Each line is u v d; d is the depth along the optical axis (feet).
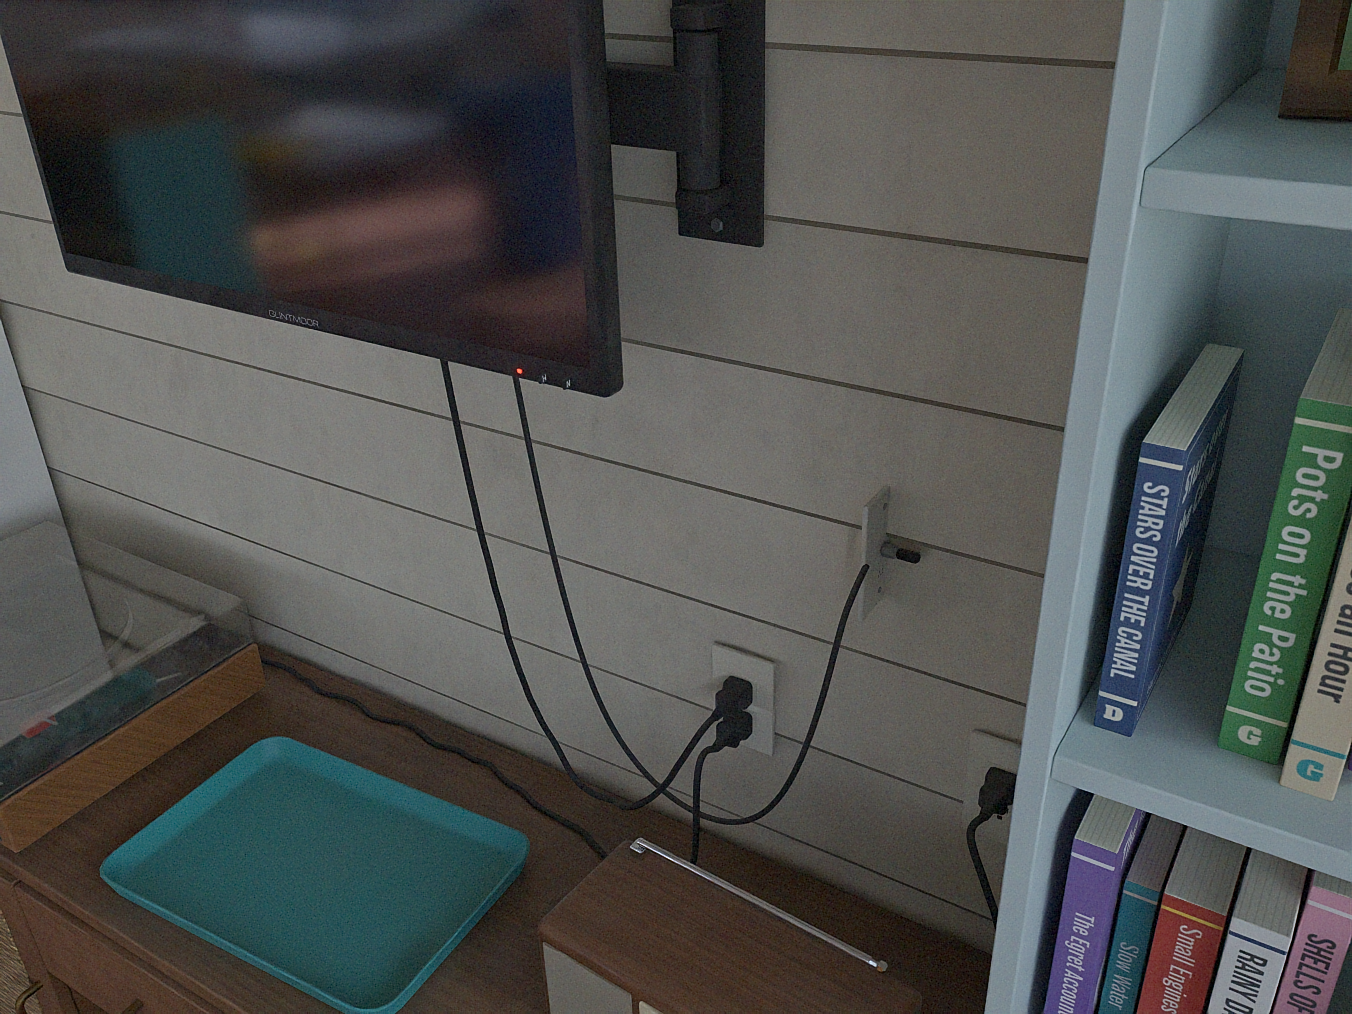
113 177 3.963
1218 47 1.993
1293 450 1.955
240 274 3.822
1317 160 1.737
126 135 3.834
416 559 4.689
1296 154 1.773
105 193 4.024
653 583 4.024
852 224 3.089
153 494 5.528
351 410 4.534
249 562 5.366
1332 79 1.930
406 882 4.197
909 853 3.930
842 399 3.357
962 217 2.929
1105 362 1.869
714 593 3.897
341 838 4.394
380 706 5.091
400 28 3.059
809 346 3.315
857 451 3.390
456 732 4.926
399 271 3.431
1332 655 2.009
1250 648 2.137
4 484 5.749
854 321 3.215
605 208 3.004
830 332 3.265
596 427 3.874
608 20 3.222
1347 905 2.307
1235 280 2.617
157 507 5.556
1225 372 2.276
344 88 3.248
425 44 3.037
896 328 3.158
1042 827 2.342
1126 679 2.237
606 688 4.421
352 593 5.041
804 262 3.233
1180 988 2.539
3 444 5.698
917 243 3.045
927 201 2.962
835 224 3.114
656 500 3.889
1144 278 1.924
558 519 4.155
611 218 3.036
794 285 3.274
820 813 4.076
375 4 3.069
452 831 4.406
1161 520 2.069
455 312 3.380
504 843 4.317
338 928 4.026
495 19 2.892
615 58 3.286
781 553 3.697
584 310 3.125
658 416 3.724
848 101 2.980
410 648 4.962
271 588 5.345
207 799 4.560
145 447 5.426
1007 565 3.267
